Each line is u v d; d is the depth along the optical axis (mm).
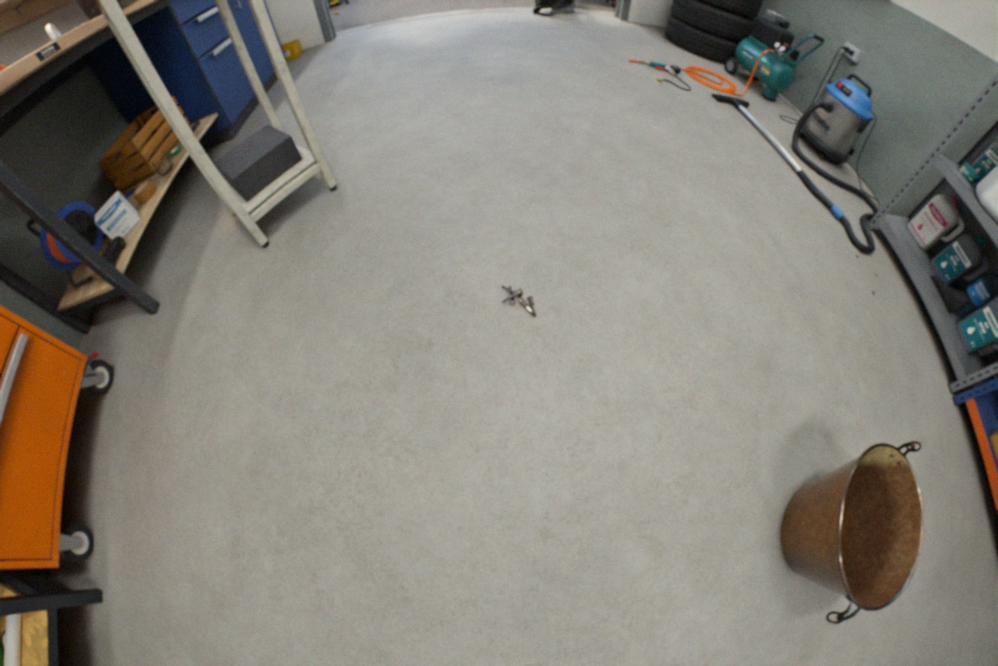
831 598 473
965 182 534
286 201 1081
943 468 555
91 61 612
